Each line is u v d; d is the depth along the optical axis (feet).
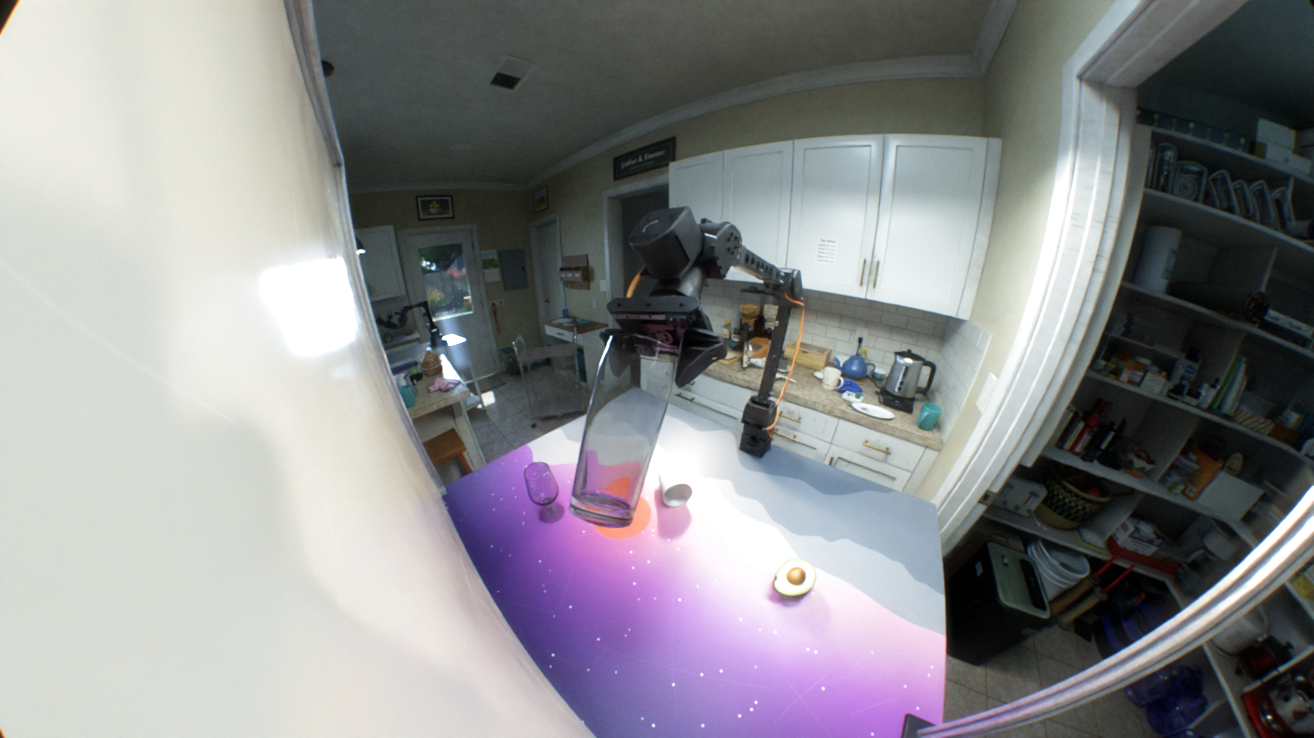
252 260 0.209
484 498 2.189
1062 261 1.014
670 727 0.860
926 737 0.550
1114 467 1.548
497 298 11.302
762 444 2.714
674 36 2.782
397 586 0.366
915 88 2.498
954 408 2.621
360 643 0.177
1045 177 1.076
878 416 3.235
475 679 0.388
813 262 4.002
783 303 2.392
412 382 4.235
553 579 1.593
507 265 11.071
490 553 1.707
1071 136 0.675
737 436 3.143
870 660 1.018
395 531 0.530
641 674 1.098
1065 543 1.966
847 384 4.041
